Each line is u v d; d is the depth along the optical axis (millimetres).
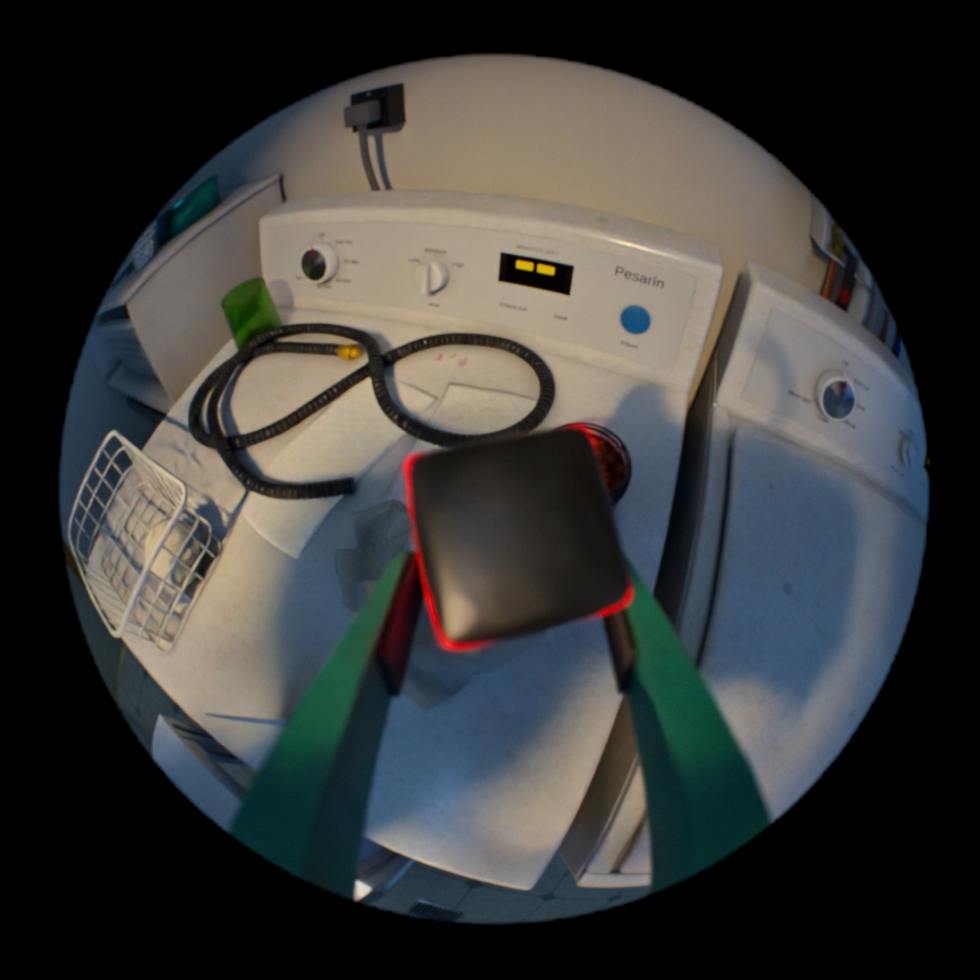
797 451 475
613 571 62
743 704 301
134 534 415
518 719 325
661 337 477
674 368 496
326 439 480
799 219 399
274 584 388
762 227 460
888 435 389
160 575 334
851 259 310
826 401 404
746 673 316
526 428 462
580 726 319
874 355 344
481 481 63
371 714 61
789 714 286
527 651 356
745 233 487
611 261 440
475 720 325
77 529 827
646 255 420
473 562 60
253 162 607
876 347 352
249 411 513
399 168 604
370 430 485
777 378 441
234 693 326
